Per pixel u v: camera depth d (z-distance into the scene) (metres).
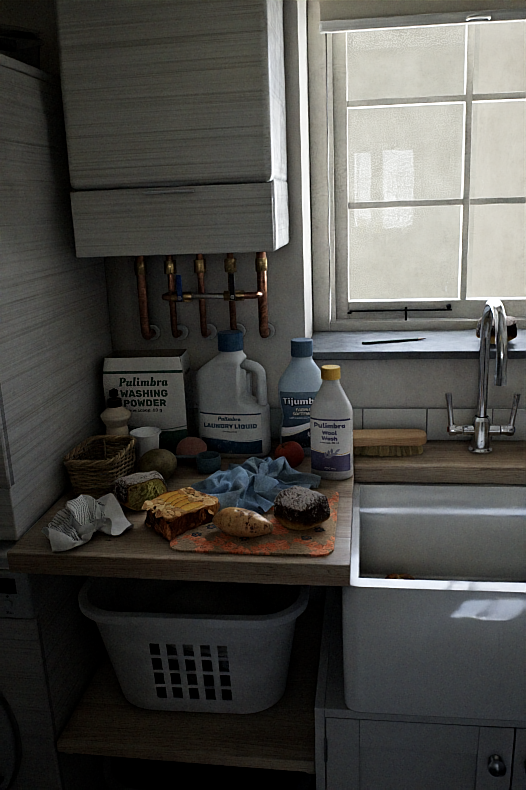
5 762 1.369
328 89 1.749
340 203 1.839
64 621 1.445
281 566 1.135
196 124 1.291
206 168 1.309
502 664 1.135
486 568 1.547
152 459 1.448
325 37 1.719
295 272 1.624
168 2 1.241
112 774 1.536
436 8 1.603
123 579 1.632
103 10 1.260
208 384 1.573
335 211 1.847
